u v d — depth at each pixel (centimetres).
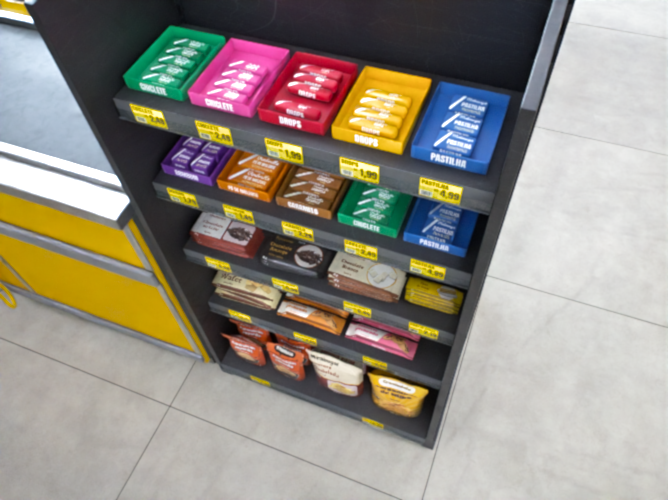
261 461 173.5
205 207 116.7
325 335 149.8
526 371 186.3
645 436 172.5
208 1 105.3
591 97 262.3
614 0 306.5
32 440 180.6
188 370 192.2
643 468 167.2
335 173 91.3
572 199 227.6
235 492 168.6
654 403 178.2
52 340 201.3
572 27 294.2
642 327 193.6
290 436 177.5
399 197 111.0
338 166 90.4
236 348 171.0
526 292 203.7
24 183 124.6
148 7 101.3
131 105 98.0
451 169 85.3
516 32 87.4
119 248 134.1
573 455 170.2
